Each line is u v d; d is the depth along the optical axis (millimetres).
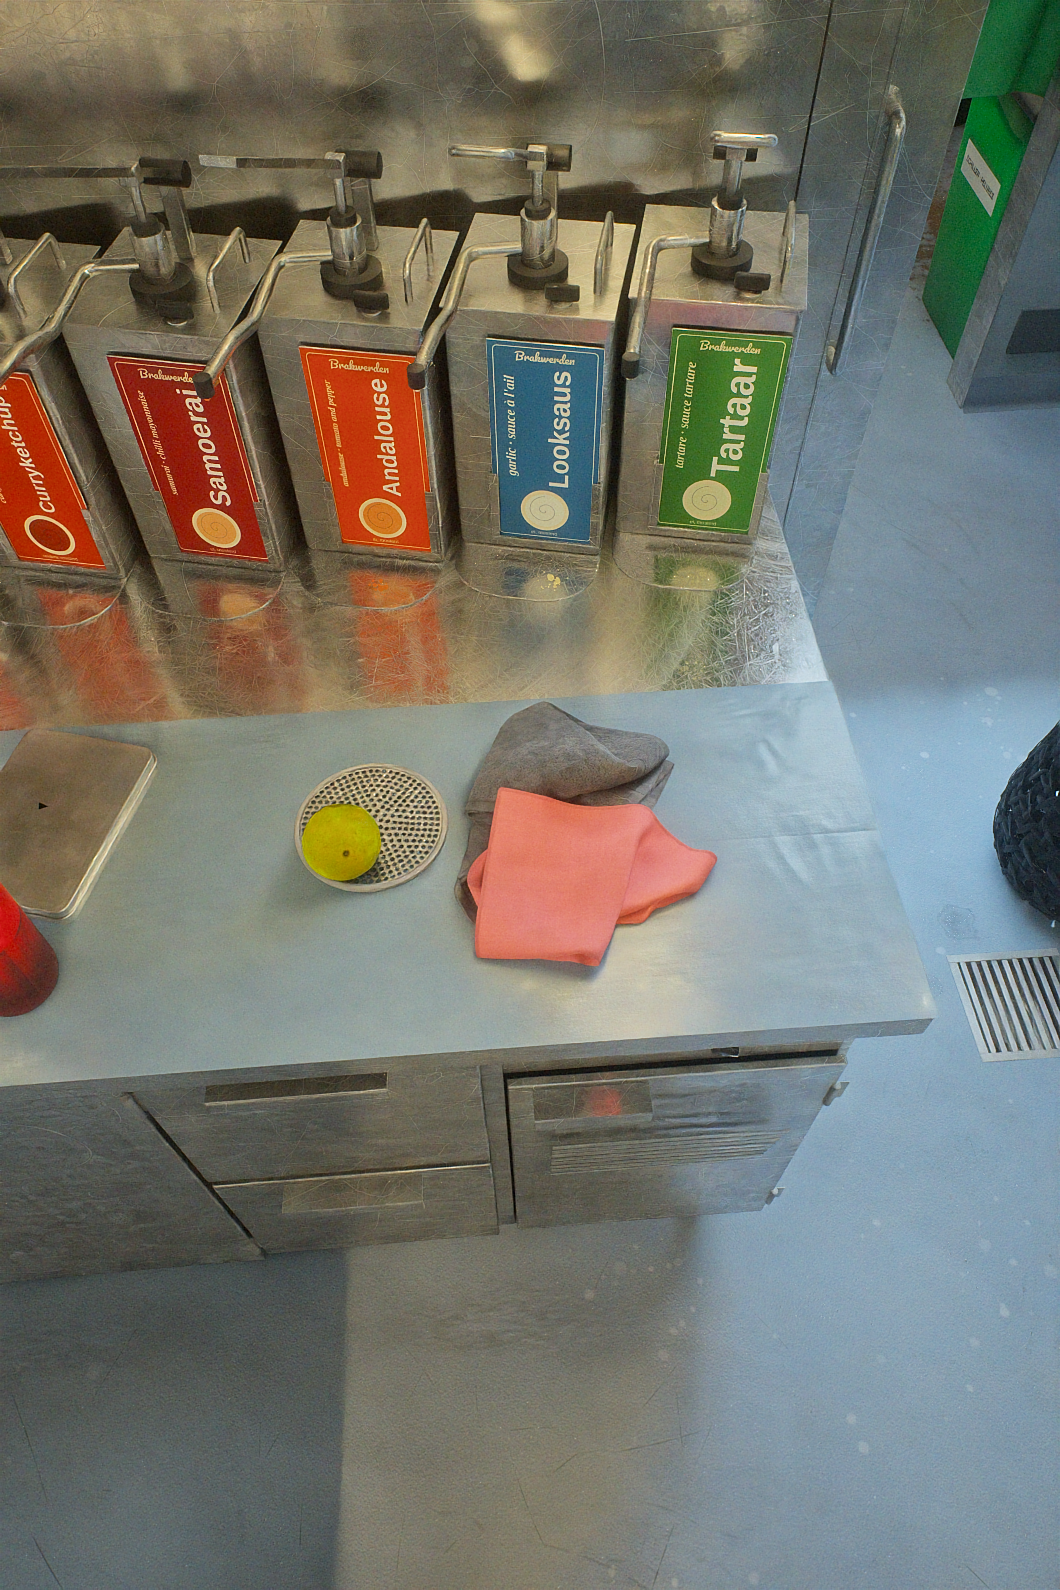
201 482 1140
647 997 923
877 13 1030
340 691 1134
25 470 1114
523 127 1085
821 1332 1585
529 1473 1487
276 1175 1224
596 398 1078
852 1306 1605
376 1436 1514
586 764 1003
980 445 2806
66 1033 910
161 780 1066
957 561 2550
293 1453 1504
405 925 967
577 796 1027
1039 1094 1791
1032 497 2682
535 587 1220
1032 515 2643
